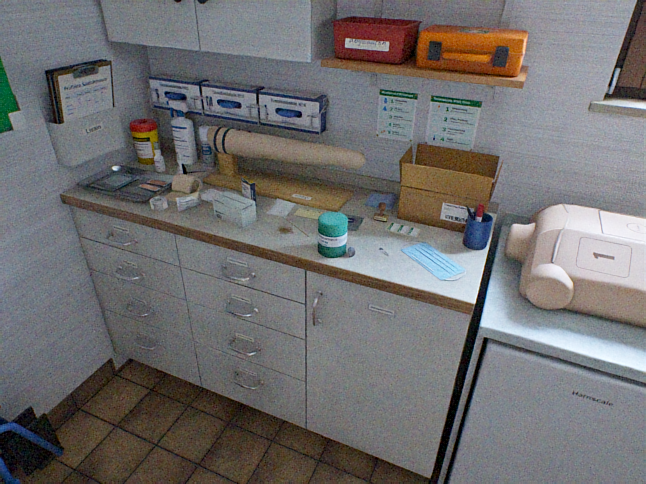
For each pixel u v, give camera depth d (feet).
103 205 5.086
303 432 6.042
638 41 4.136
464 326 3.979
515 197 5.003
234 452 5.775
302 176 5.884
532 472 4.257
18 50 4.533
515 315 3.838
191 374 6.169
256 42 4.619
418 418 4.780
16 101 4.147
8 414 5.366
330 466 5.644
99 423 6.089
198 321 5.522
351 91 5.173
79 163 5.219
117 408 6.297
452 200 4.607
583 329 3.709
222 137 5.347
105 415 6.197
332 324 4.623
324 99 5.263
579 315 3.857
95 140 5.347
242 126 5.997
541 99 4.443
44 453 5.066
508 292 4.106
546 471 4.180
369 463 5.688
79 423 6.082
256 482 5.451
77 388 6.227
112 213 5.084
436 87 4.782
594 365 3.475
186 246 4.949
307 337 4.869
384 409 4.928
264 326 5.079
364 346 4.590
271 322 4.988
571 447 3.929
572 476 4.083
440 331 4.111
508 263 4.507
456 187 4.491
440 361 4.282
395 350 4.445
